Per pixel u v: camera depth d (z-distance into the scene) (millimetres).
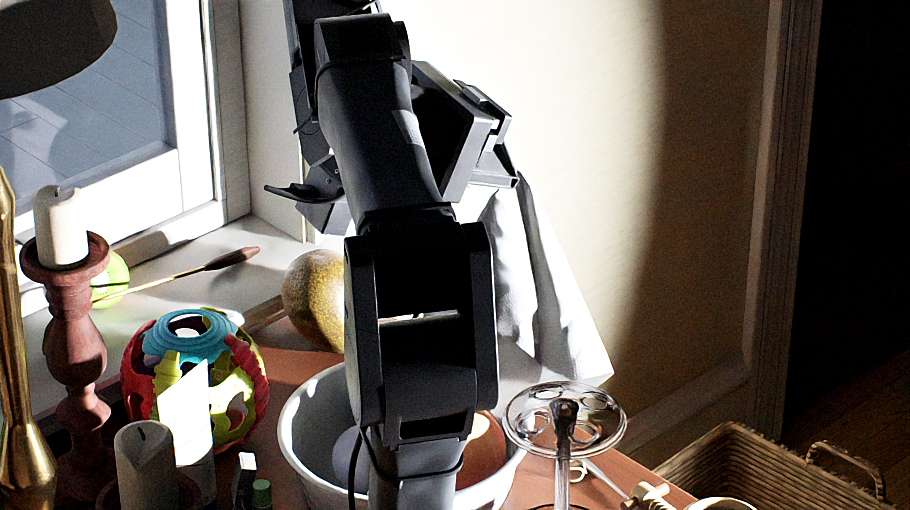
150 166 2009
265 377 1825
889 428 2882
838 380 2940
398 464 1363
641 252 2480
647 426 2621
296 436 1798
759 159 2571
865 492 2378
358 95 1404
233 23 2003
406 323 1323
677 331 2600
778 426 2848
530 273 1690
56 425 1918
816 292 2803
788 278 2718
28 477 1673
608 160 2366
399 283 1327
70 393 1770
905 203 2893
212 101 2023
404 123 1385
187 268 2035
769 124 2537
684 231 2526
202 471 1747
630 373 2564
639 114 2372
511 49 2176
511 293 1687
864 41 2644
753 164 2573
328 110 1411
